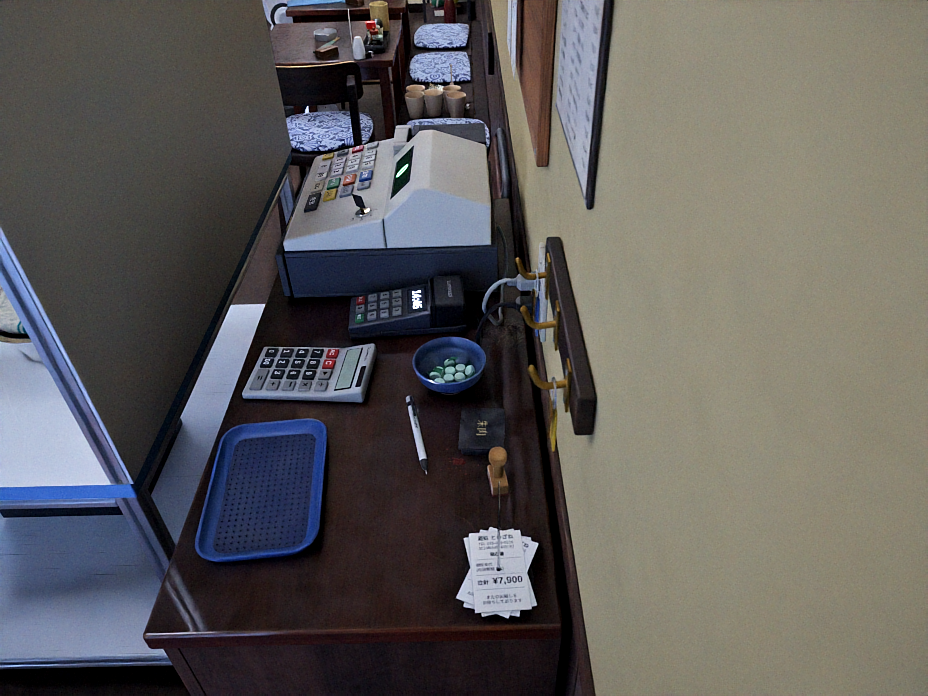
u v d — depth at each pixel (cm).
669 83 34.4
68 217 89.0
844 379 19.0
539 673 78.5
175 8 122.8
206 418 190.9
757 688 25.6
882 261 17.1
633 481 44.5
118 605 148.1
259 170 168.0
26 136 81.2
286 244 110.6
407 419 94.6
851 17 18.2
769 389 23.7
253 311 229.2
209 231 135.5
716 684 30.0
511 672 78.3
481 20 398.6
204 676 78.3
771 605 24.1
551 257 72.8
